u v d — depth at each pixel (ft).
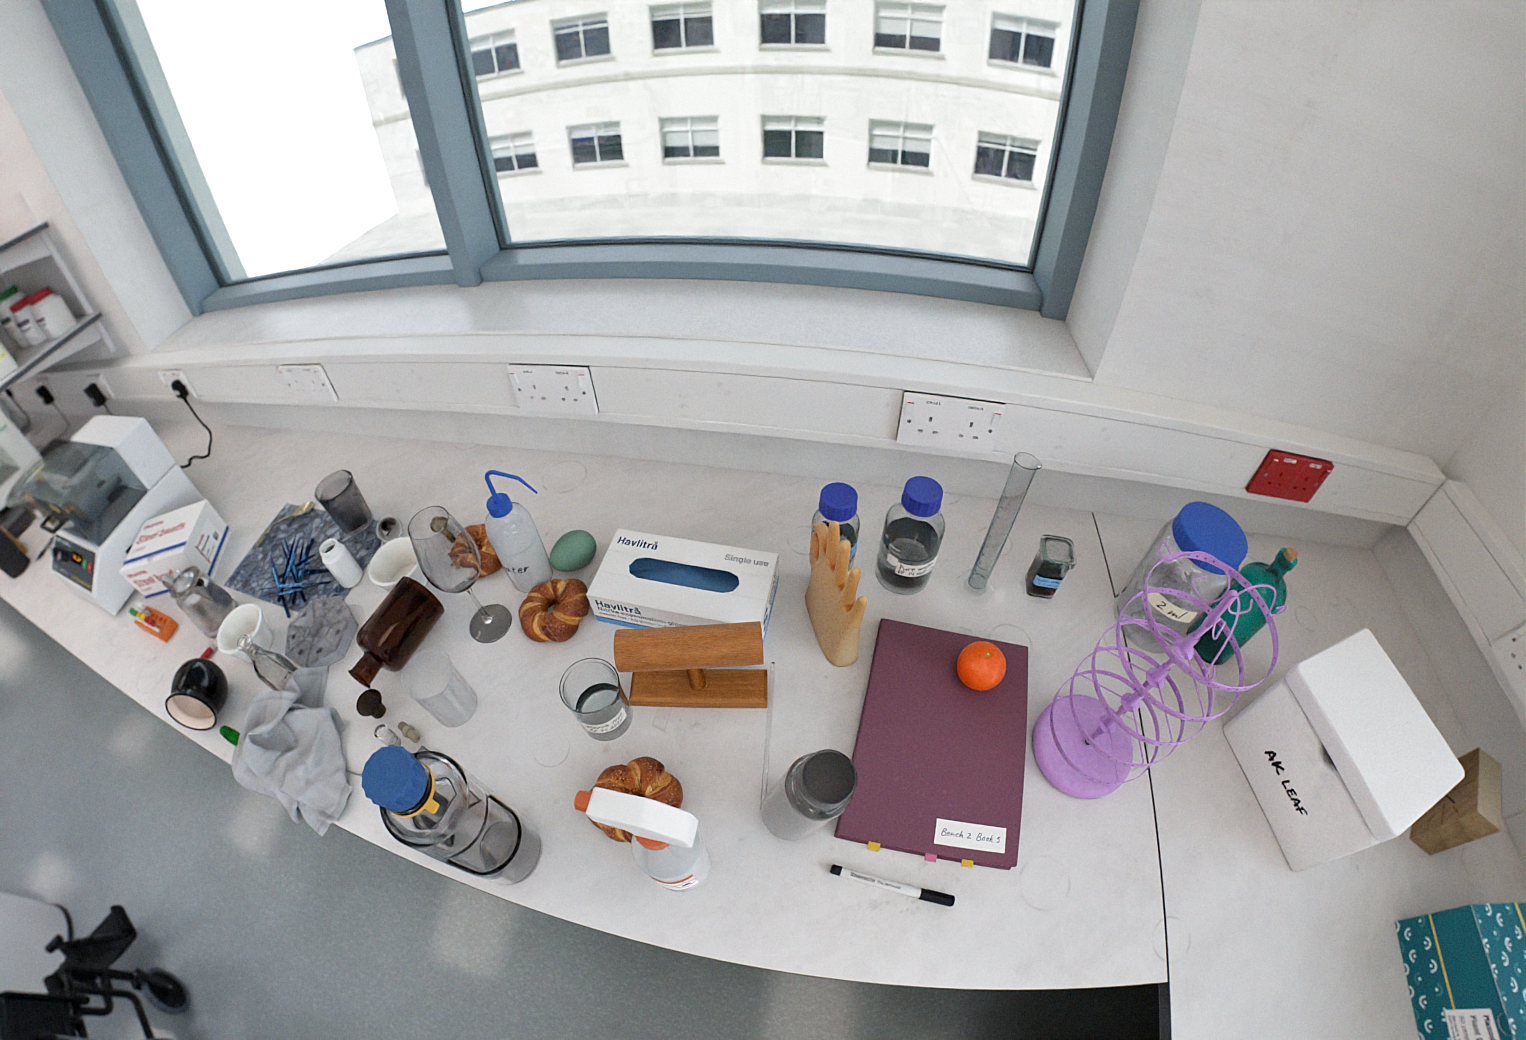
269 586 2.833
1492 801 1.205
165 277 3.631
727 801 2.084
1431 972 1.039
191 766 4.615
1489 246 1.312
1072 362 2.591
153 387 3.682
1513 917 0.914
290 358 3.113
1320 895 1.459
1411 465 2.054
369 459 3.623
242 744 2.069
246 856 4.040
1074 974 1.502
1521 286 1.336
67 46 2.077
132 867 3.676
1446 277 1.490
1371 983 1.160
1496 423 1.729
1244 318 2.030
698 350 2.719
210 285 4.058
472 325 3.050
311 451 3.742
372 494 3.366
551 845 1.952
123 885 3.520
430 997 3.435
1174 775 1.969
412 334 3.070
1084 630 2.522
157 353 3.605
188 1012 2.870
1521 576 1.470
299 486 3.465
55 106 2.197
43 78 2.041
